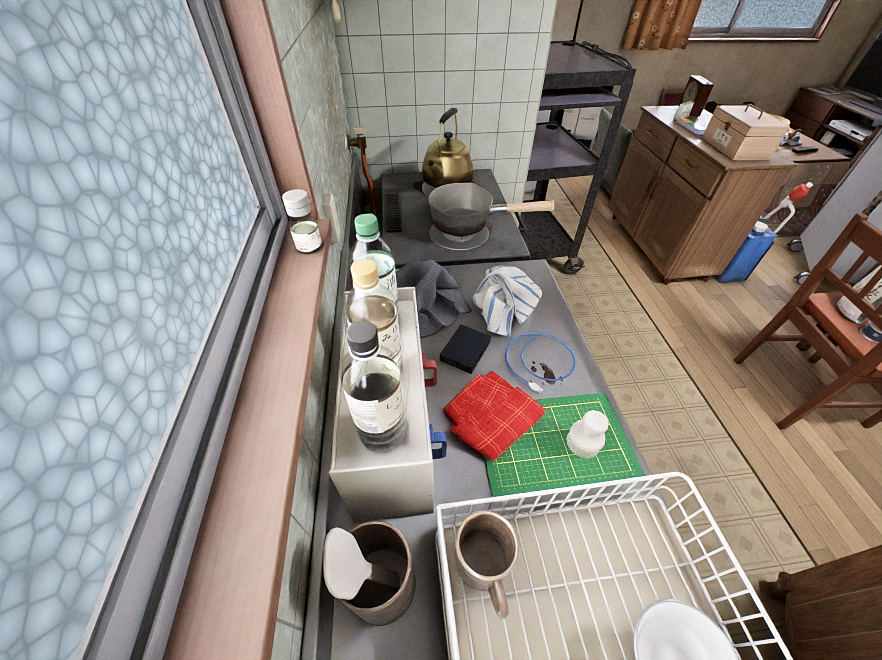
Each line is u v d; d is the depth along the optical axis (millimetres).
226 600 310
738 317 2061
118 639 259
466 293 986
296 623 433
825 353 1436
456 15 1154
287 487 373
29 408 224
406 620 525
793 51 3385
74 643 239
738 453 1532
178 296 384
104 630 251
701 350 1901
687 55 3323
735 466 1495
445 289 991
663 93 3495
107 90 306
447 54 1225
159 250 359
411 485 521
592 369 821
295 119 609
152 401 333
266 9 493
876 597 874
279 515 355
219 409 406
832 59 3467
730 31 3270
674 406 1681
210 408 405
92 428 268
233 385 436
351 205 1149
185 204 409
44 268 241
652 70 3382
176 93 406
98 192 290
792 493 1423
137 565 283
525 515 596
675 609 476
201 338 421
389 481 503
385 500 551
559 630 514
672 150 2025
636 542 588
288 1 618
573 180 3138
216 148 490
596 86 1541
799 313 1542
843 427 1611
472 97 1325
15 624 205
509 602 536
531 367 824
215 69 482
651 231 2248
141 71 350
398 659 496
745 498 1411
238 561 329
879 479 1457
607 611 529
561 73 1480
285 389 450
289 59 598
